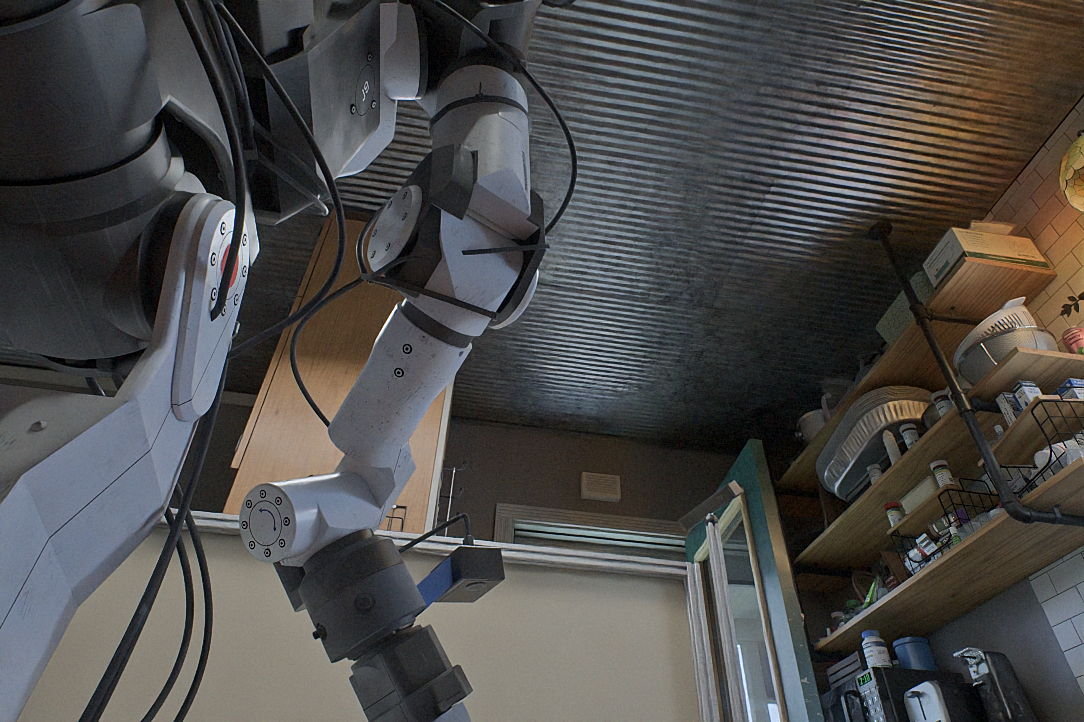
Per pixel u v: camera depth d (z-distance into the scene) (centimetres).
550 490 308.1
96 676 117.1
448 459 309.9
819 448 267.2
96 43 31.8
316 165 56.6
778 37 185.7
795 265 246.8
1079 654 176.1
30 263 36.3
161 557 39.0
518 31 66.4
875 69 192.1
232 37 47.1
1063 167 168.3
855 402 235.8
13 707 32.7
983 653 183.9
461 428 322.1
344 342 192.8
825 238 237.5
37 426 32.8
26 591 32.5
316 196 58.5
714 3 180.0
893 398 226.9
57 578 35.0
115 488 36.6
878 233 232.2
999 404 182.8
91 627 121.9
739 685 113.6
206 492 280.8
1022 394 174.3
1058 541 177.0
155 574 38.4
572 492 309.3
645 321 271.1
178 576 130.1
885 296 257.8
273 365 183.8
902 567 218.9
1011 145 208.6
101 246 36.6
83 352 41.2
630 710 128.8
